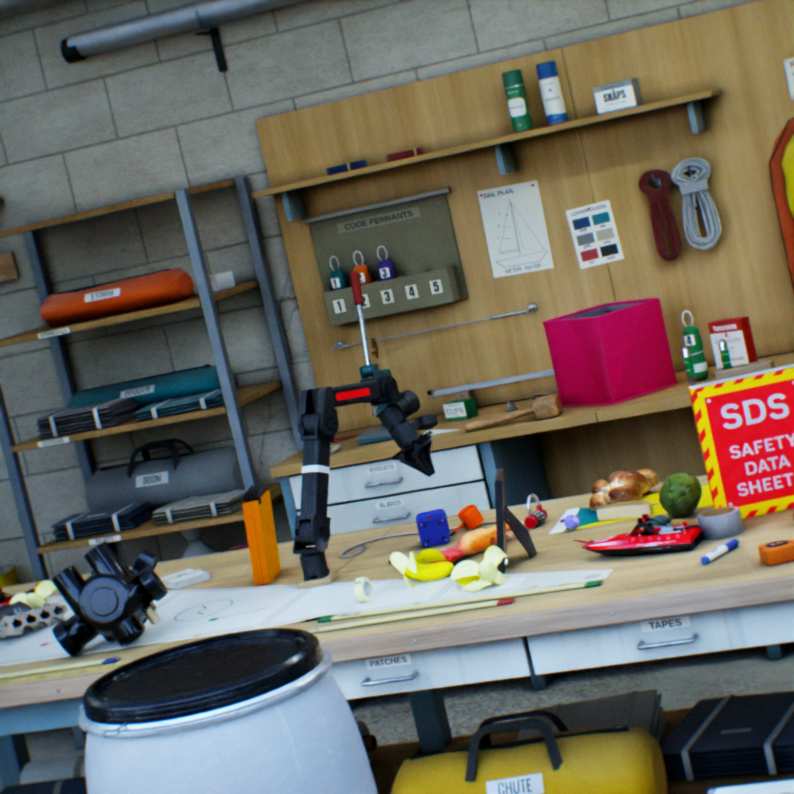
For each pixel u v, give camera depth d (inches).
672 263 264.94
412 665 169.74
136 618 184.63
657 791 176.51
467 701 260.82
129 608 183.77
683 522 173.34
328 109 275.45
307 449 195.94
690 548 172.96
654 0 260.57
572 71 264.49
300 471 261.98
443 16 269.28
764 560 162.21
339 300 275.89
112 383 293.49
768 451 180.17
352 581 191.69
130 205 263.95
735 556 167.48
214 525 292.54
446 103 270.33
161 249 287.47
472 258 273.00
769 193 259.59
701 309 264.84
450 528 206.13
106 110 286.29
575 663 165.35
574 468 273.95
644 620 162.93
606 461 272.43
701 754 185.71
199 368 281.90
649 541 174.46
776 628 159.78
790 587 156.68
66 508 299.36
